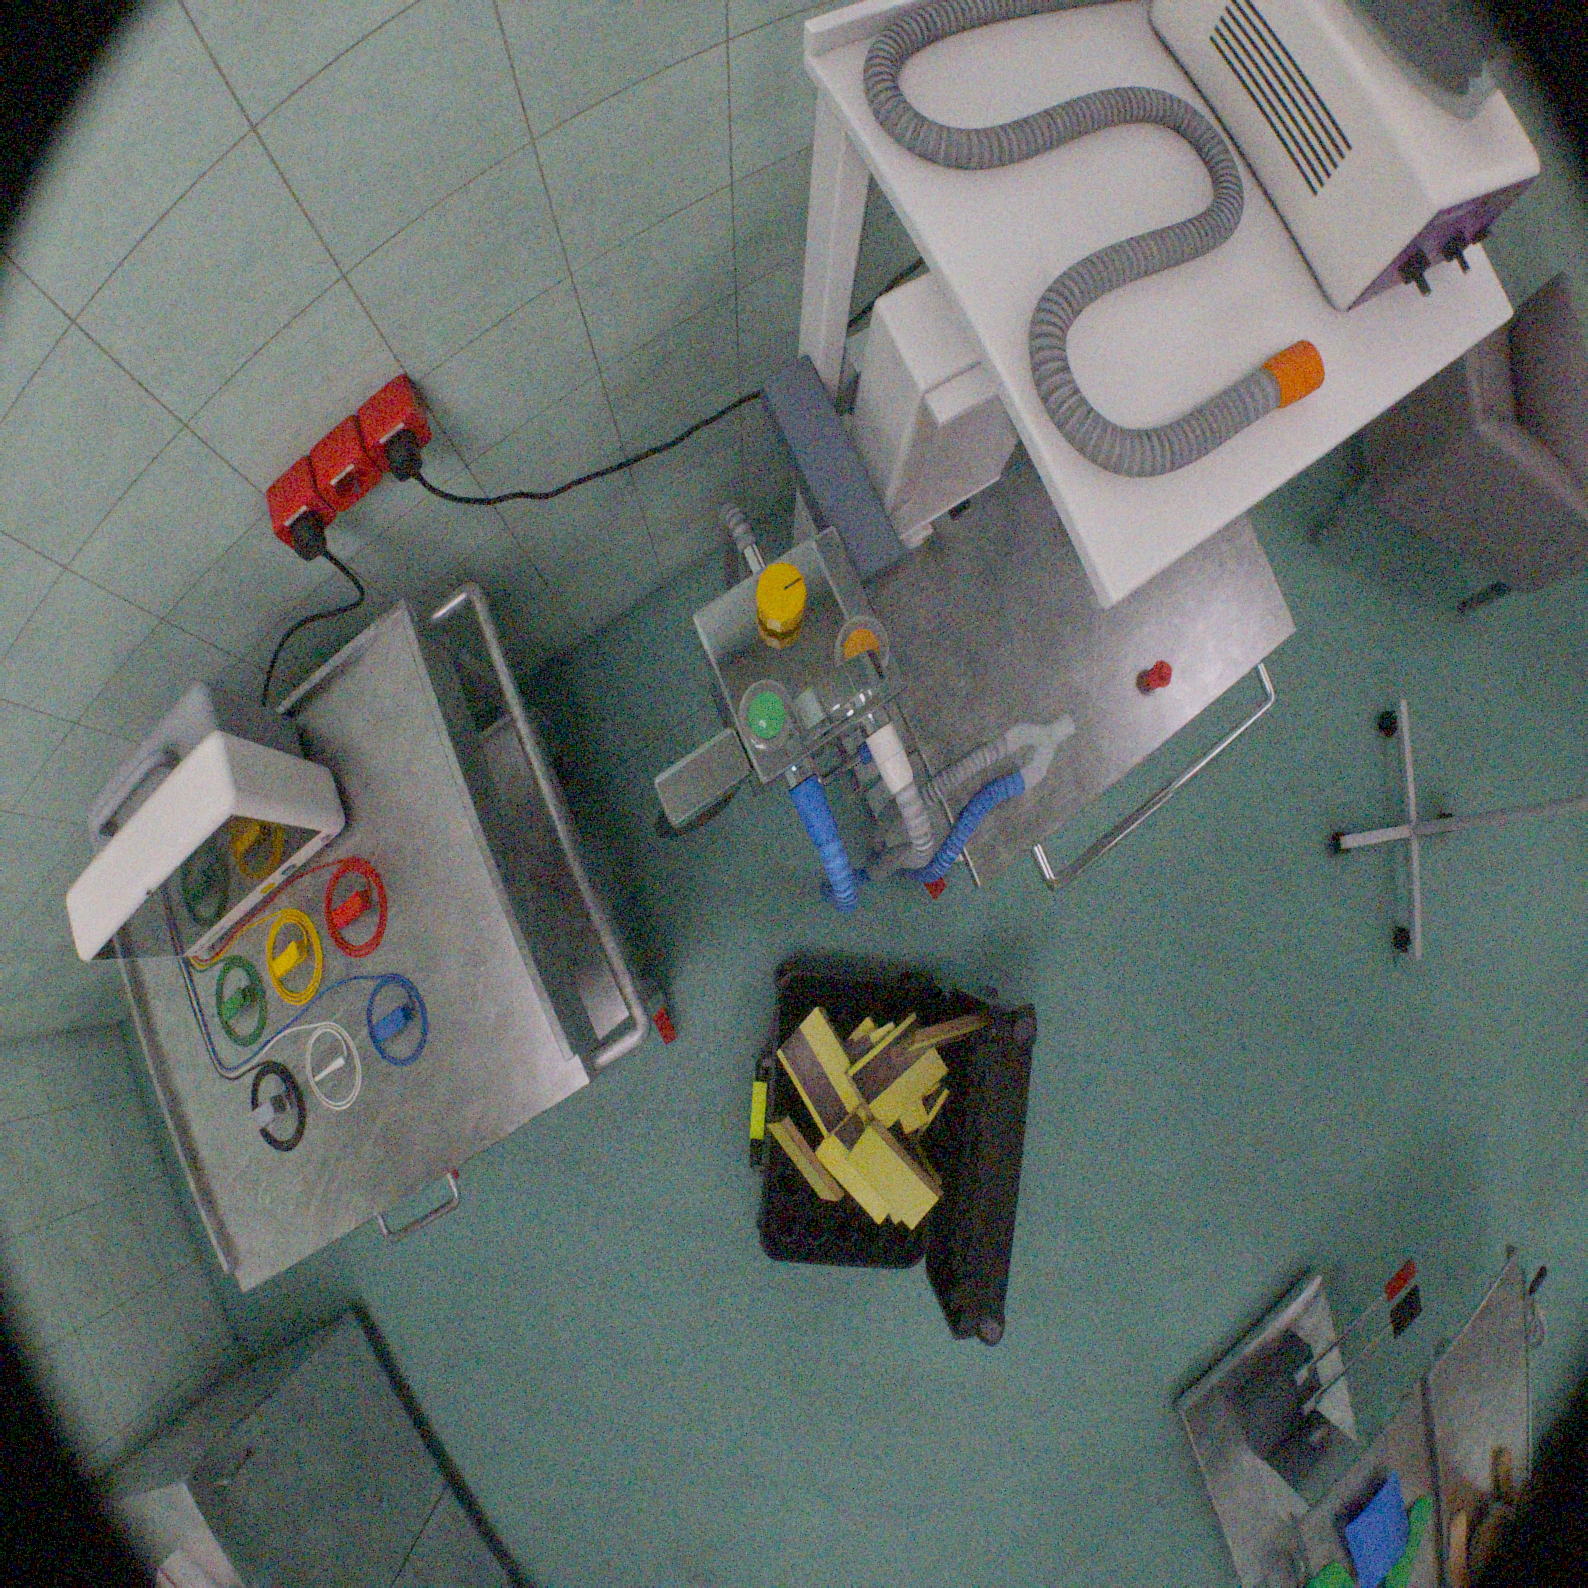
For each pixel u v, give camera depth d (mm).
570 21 543
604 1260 1702
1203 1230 1774
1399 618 1940
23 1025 1178
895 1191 1445
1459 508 1465
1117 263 439
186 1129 861
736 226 932
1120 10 487
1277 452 458
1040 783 1022
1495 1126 1840
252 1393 1191
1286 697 1894
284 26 369
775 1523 1662
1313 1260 1780
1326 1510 895
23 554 510
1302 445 460
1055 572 1045
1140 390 455
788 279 1097
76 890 623
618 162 729
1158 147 474
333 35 408
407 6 432
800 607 725
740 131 785
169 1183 1618
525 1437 1648
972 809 987
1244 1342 1710
